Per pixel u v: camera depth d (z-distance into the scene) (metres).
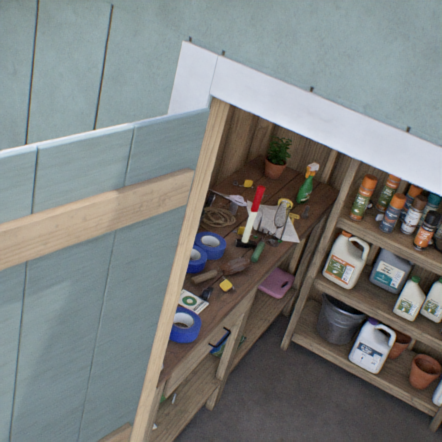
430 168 1.243
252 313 3.687
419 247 3.259
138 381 1.767
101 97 1.560
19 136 1.738
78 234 1.239
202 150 1.505
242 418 3.338
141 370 1.746
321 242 3.428
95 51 1.517
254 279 2.835
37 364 1.395
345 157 3.717
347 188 3.242
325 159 3.779
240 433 3.257
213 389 3.160
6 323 1.253
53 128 1.670
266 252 3.024
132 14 1.433
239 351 3.414
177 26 1.393
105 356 1.577
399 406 3.659
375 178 3.266
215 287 2.729
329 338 3.771
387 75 1.226
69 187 1.183
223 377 3.213
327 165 3.688
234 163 3.569
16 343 1.307
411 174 1.265
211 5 1.338
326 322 3.739
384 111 1.255
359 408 3.578
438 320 3.476
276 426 3.345
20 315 1.271
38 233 1.159
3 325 1.250
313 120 1.317
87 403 1.632
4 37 1.631
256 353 3.749
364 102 1.266
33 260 1.216
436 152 1.226
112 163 1.233
